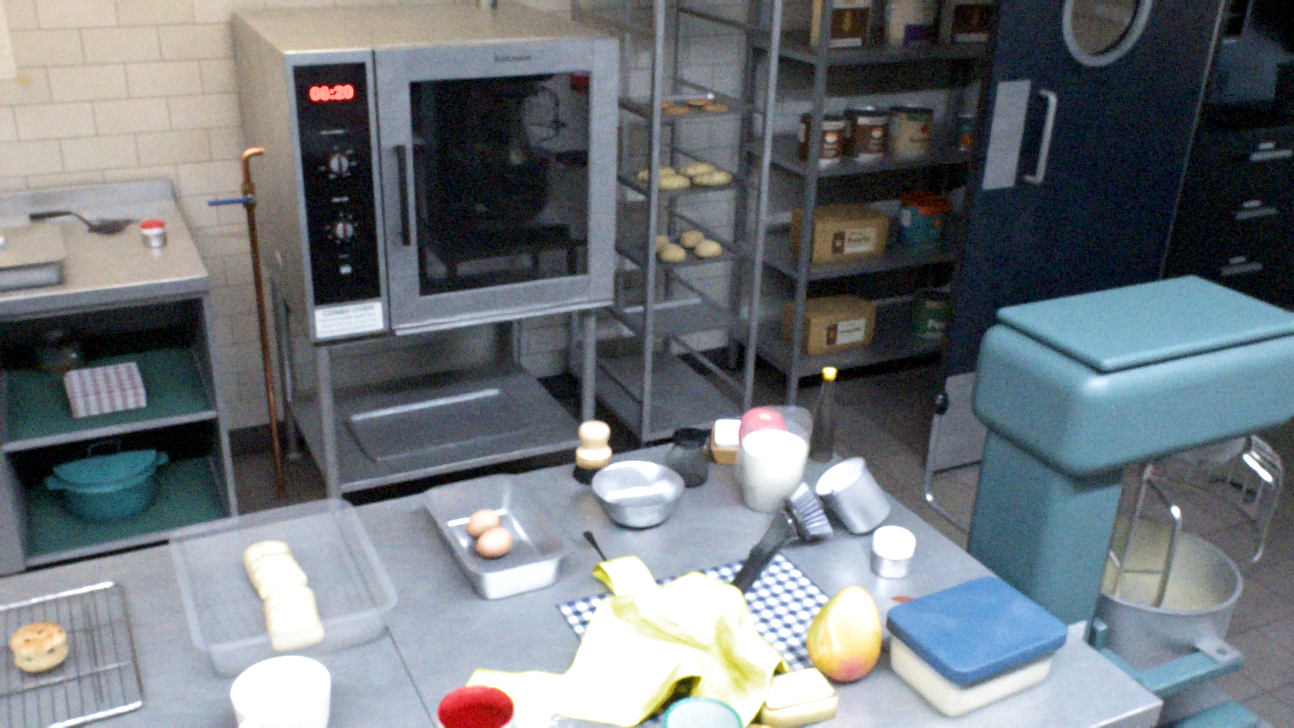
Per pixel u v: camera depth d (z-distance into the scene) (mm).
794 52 3926
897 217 4780
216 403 3126
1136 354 1782
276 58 2855
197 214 3593
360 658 1594
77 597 1703
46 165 3362
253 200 3275
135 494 3246
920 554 1864
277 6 3462
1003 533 1999
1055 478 1871
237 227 3660
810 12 4238
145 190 3483
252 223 3331
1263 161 4956
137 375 3210
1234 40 5033
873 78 4466
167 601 1700
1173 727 2185
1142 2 3550
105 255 3053
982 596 1612
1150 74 3674
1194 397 1850
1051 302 1973
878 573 1805
